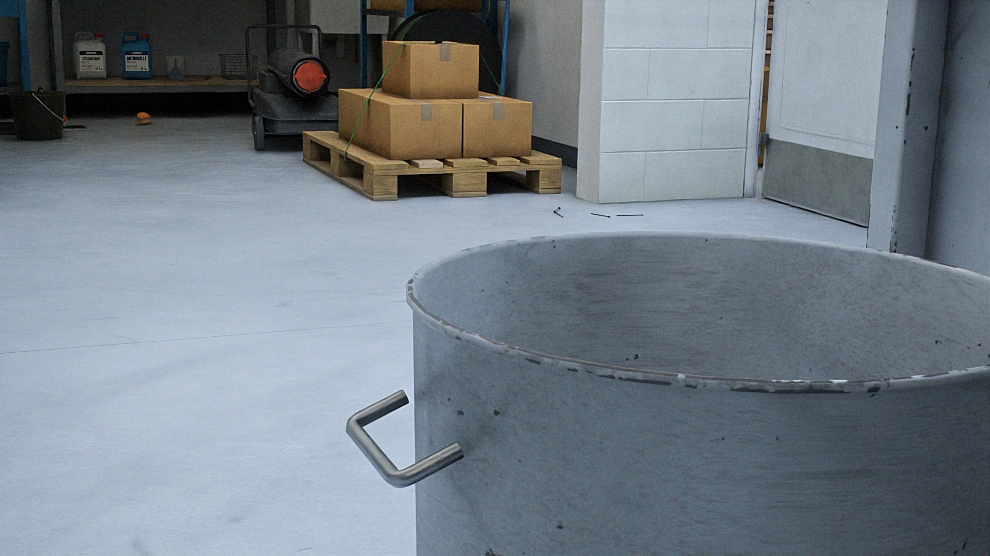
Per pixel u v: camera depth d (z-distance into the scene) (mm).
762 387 610
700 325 1002
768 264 981
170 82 7756
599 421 641
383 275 3627
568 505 660
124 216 4467
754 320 992
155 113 8087
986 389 651
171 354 2806
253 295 3360
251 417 2406
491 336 937
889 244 1152
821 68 4733
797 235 4374
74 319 3082
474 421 697
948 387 633
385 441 2292
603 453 643
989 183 1089
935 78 1125
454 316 894
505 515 689
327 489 2067
